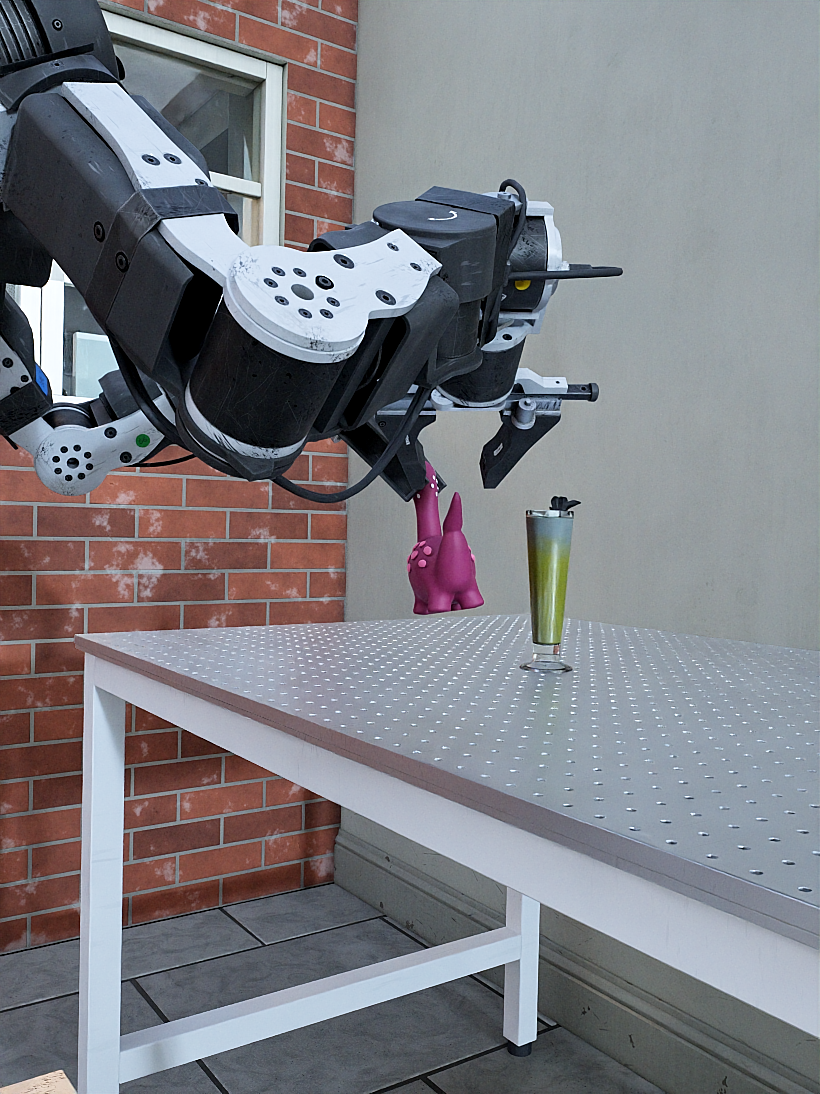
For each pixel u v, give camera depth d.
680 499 1.650
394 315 0.421
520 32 2.002
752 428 1.533
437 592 0.763
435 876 2.222
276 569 2.448
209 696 0.950
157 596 2.275
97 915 1.298
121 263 0.403
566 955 1.859
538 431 0.686
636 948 0.512
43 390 0.787
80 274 0.426
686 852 0.482
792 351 1.476
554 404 0.669
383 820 0.712
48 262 0.570
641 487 1.722
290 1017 1.470
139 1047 1.337
